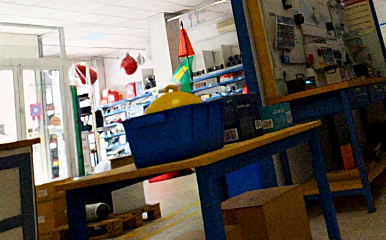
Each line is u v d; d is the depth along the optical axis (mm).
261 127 1711
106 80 12497
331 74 3591
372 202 2893
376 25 5481
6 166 2559
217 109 1444
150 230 3856
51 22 8587
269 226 1625
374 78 3737
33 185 2673
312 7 4566
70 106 8676
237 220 1669
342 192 2974
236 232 1557
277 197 1724
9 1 7057
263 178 3285
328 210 1864
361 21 5571
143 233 3790
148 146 1317
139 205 4277
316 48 4022
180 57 9687
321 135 4049
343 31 5332
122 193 4241
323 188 1886
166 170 1242
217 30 10923
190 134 1290
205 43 11250
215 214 1190
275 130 1805
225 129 1626
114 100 11769
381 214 2787
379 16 9459
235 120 1609
